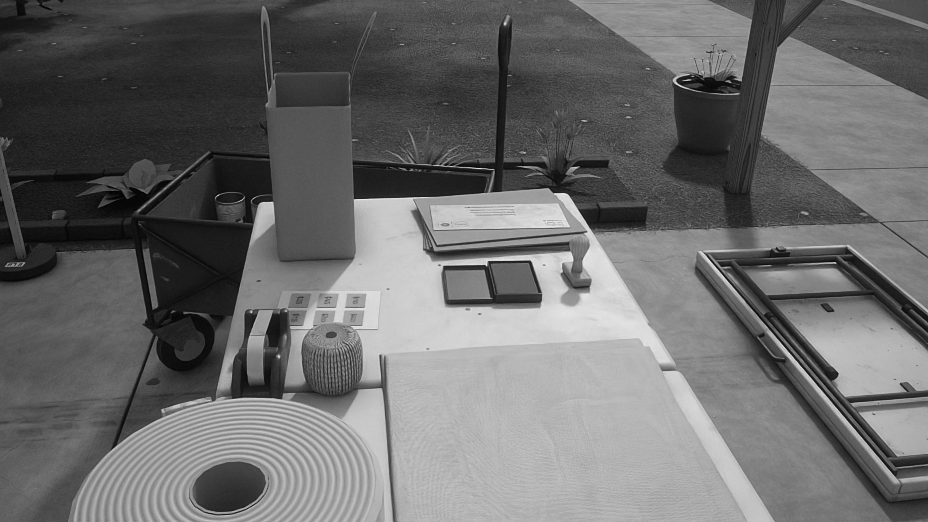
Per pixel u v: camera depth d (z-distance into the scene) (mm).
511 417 970
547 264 1337
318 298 1219
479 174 3620
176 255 2057
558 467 893
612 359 1081
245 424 491
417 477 875
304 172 1258
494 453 911
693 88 4032
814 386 2195
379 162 2371
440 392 1007
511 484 868
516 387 1021
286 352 1050
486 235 1391
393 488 861
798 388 2267
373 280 1275
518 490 860
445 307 1206
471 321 1173
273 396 972
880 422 2109
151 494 436
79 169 3490
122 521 418
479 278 1283
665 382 1037
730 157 3574
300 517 425
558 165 3527
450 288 1252
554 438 937
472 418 965
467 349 1098
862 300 2692
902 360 2373
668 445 926
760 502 859
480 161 3684
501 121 2013
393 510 833
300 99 1410
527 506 839
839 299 2695
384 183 2387
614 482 873
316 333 999
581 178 3607
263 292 1233
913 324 2504
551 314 1196
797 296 2658
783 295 2654
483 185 2348
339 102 1424
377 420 967
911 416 2134
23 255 2791
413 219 1483
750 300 2603
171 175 3321
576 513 831
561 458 906
